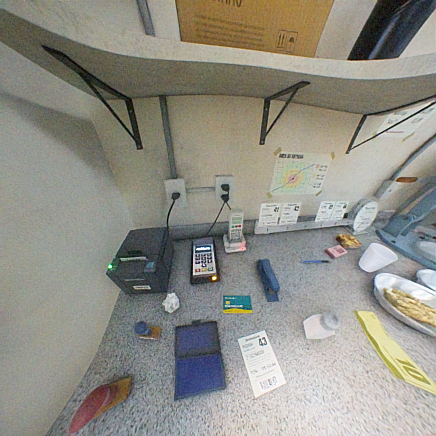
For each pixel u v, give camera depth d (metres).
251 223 0.592
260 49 0.189
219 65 0.183
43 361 0.210
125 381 0.217
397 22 0.238
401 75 0.220
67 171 0.267
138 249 0.370
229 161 0.496
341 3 0.287
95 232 0.355
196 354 0.266
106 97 0.293
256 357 0.269
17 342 0.189
